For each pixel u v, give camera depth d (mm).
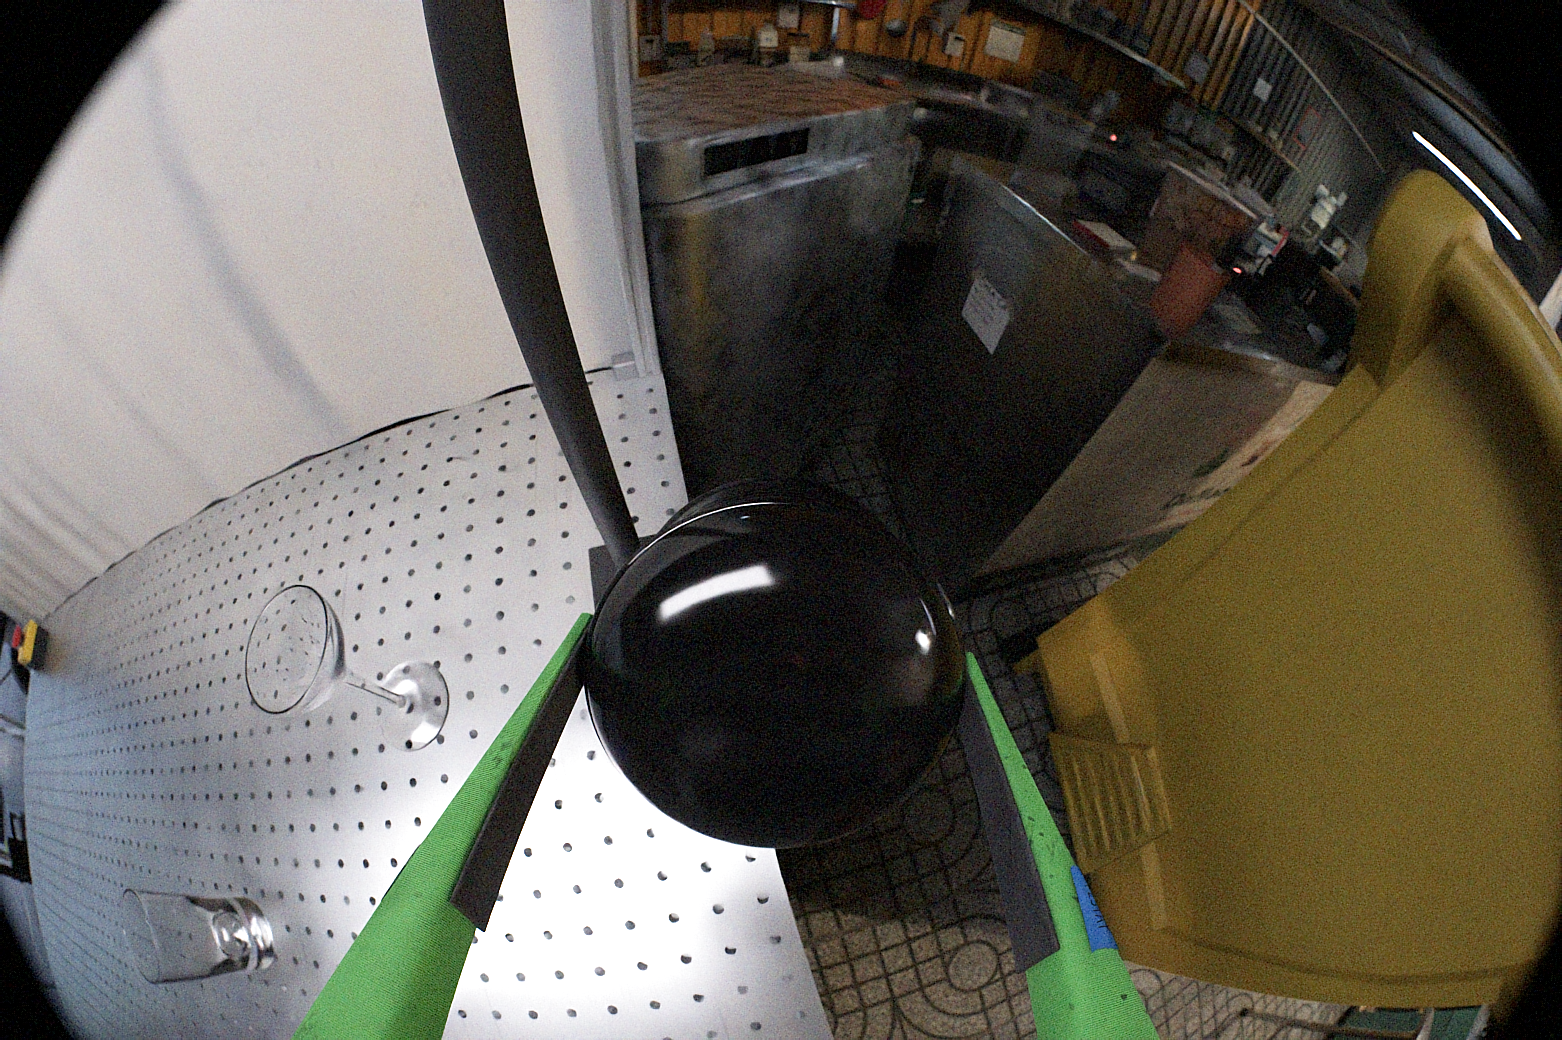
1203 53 1071
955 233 748
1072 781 862
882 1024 814
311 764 232
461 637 285
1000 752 92
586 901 227
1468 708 155
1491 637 133
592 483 197
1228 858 494
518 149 79
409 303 266
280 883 188
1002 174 608
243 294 180
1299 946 312
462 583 301
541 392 150
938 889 964
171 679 226
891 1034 802
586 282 317
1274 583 448
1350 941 230
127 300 100
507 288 111
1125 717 768
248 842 193
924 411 1056
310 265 201
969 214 691
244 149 98
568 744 265
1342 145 1203
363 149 154
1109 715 791
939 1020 818
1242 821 481
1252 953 388
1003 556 953
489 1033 178
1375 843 248
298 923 179
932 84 1457
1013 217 598
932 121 1371
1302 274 411
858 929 918
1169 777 648
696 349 718
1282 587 436
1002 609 1284
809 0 1032
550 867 232
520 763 78
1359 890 249
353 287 234
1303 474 382
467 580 303
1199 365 488
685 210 508
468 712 265
